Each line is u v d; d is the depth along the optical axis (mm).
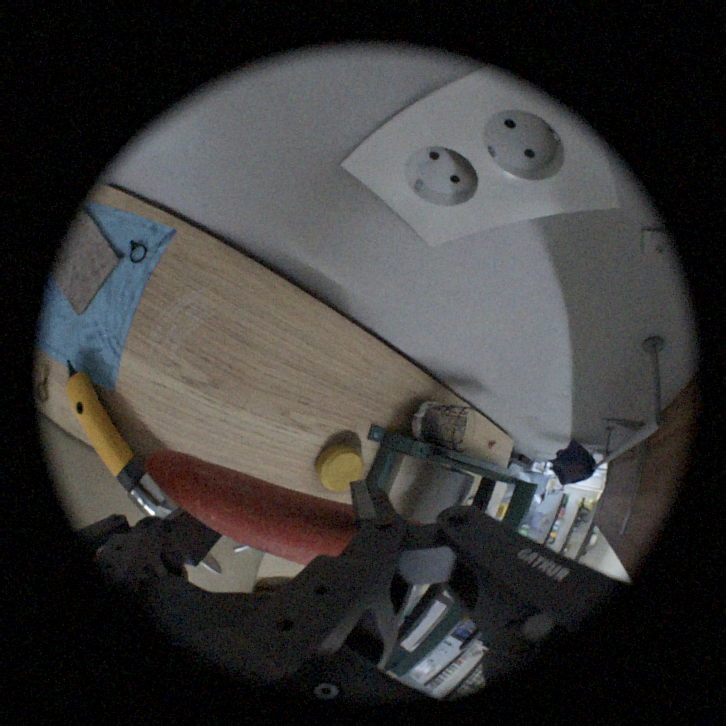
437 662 1221
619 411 238
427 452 337
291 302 278
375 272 228
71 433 91
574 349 191
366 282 252
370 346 358
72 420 95
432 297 234
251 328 250
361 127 78
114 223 104
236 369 243
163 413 188
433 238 130
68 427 88
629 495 199
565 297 140
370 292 271
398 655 207
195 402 213
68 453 82
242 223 196
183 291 194
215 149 91
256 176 128
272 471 272
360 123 75
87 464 104
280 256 249
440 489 316
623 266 73
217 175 123
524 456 1504
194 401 212
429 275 202
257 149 99
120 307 142
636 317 94
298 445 295
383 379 378
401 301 266
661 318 68
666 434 111
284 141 93
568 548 1810
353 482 90
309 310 294
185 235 181
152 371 179
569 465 497
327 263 239
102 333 128
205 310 214
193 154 90
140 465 146
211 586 192
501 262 147
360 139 88
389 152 78
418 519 317
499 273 159
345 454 305
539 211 74
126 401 156
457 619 184
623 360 147
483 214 96
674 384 91
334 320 318
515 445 1131
